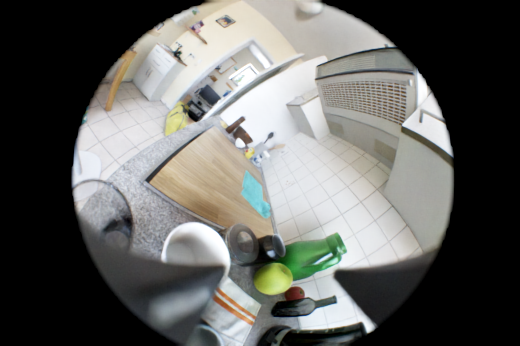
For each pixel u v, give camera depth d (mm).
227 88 2769
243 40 812
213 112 961
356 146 499
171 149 232
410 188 136
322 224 402
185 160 258
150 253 86
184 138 301
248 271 221
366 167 401
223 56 972
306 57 985
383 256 169
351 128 447
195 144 332
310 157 700
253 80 803
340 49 460
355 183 404
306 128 788
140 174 131
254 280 196
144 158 149
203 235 136
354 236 288
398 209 205
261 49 978
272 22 540
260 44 895
